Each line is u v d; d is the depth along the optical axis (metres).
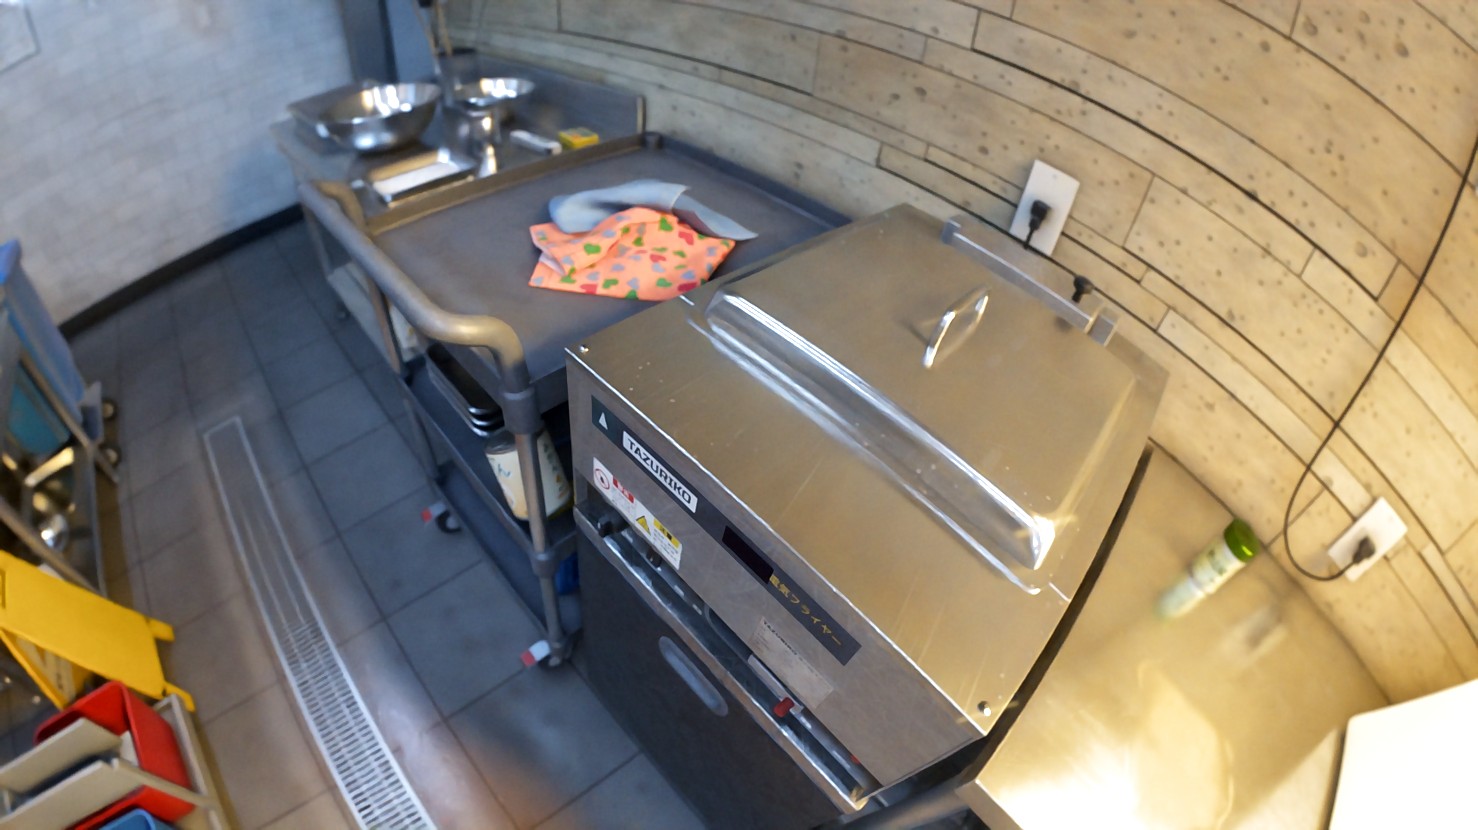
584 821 1.069
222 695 1.224
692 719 0.739
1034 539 0.347
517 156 1.151
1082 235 0.589
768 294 0.512
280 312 2.225
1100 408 0.418
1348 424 0.328
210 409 1.868
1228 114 0.335
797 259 0.553
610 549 0.681
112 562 1.461
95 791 0.712
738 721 0.613
